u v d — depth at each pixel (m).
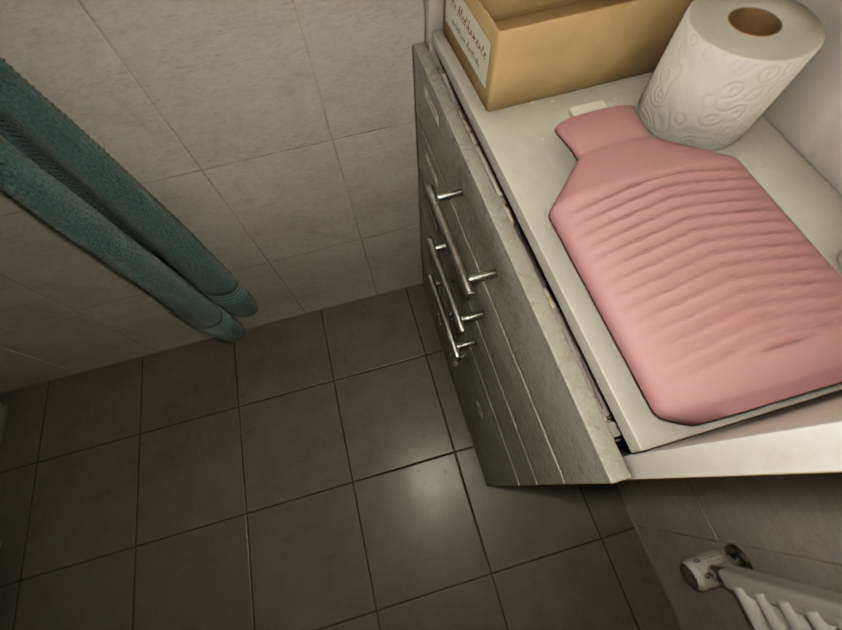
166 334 1.211
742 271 0.303
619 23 0.405
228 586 1.003
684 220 0.323
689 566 0.669
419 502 1.066
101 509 1.095
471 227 0.506
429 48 0.553
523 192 0.405
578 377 0.340
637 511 0.988
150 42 0.533
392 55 0.636
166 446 1.161
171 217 0.731
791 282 0.299
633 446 0.303
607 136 0.386
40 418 1.215
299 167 0.785
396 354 1.252
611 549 0.999
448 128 0.491
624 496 1.035
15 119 0.506
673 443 0.289
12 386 1.240
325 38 0.587
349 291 1.279
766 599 0.539
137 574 1.023
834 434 0.150
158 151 0.675
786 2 0.362
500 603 0.961
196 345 1.298
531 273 0.387
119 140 0.640
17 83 0.482
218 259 0.966
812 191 0.388
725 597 0.743
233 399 1.213
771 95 0.360
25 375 1.203
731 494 0.660
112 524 1.077
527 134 0.440
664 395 0.276
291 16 0.550
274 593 0.992
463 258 0.596
